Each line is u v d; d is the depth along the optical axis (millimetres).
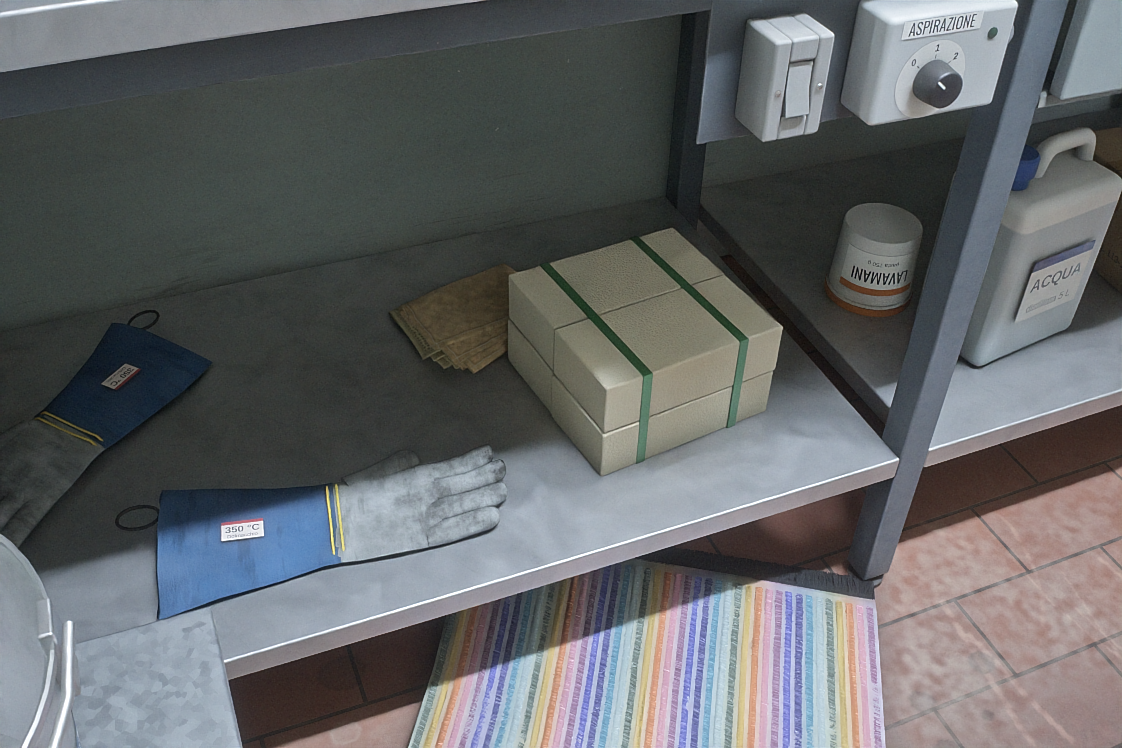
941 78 846
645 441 1236
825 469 1252
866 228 1433
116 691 761
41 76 661
